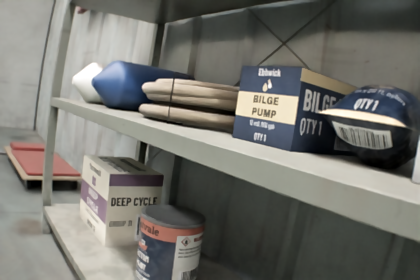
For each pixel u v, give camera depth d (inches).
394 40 27.57
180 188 53.24
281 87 20.22
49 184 51.30
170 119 27.19
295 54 35.31
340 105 17.55
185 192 52.11
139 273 34.39
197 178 49.94
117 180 41.32
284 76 20.07
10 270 37.54
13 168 86.32
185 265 33.60
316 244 33.22
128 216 42.91
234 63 45.13
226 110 27.38
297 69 19.31
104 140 80.31
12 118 158.18
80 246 40.13
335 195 11.72
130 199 42.74
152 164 60.69
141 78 37.79
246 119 22.43
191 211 37.95
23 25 153.04
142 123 23.83
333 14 32.73
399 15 27.03
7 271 37.06
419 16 25.39
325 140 21.32
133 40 70.71
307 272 33.67
